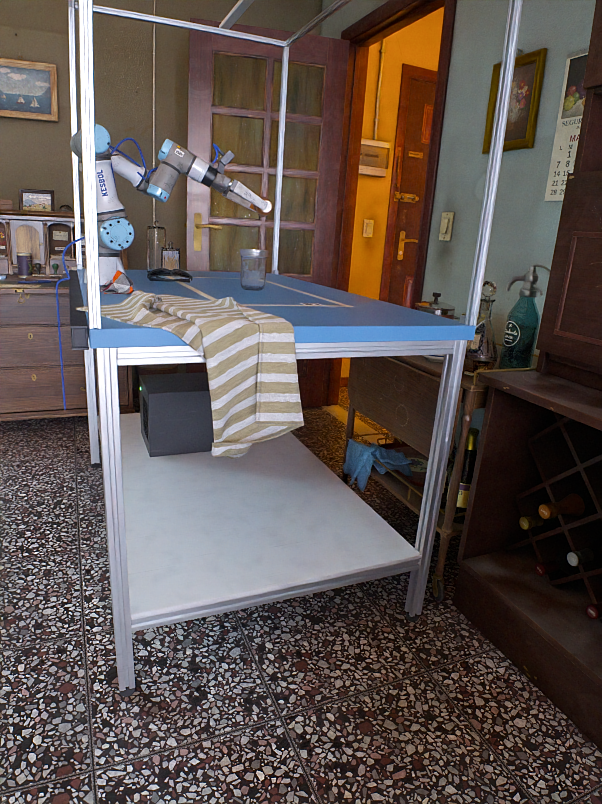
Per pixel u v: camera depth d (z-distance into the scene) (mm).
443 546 1528
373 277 3617
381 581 1651
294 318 1142
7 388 2502
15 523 1821
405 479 1819
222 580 1247
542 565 1348
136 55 2668
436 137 2095
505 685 1270
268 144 2736
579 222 1214
